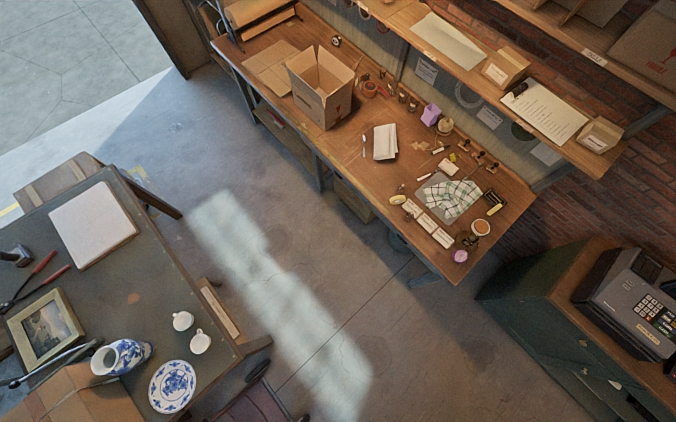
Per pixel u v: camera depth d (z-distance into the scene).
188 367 1.264
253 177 2.551
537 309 1.541
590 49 0.802
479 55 1.228
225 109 2.835
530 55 1.199
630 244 1.391
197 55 2.945
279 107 1.739
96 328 1.333
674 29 0.671
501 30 1.222
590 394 1.868
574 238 1.629
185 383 1.253
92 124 2.723
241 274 2.220
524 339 1.910
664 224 1.212
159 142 2.666
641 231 1.307
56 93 2.856
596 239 1.466
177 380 1.256
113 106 2.812
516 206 1.526
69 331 1.302
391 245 2.324
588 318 1.295
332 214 2.434
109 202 1.541
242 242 2.319
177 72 3.006
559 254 1.654
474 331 2.107
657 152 1.075
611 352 1.263
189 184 2.507
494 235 1.458
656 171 1.114
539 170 1.470
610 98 1.078
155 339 1.322
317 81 1.754
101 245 1.450
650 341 1.164
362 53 1.938
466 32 1.314
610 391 1.621
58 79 2.927
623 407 1.592
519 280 1.794
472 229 1.459
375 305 2.159
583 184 1.381
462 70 1.193
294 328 2.082
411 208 1.480
